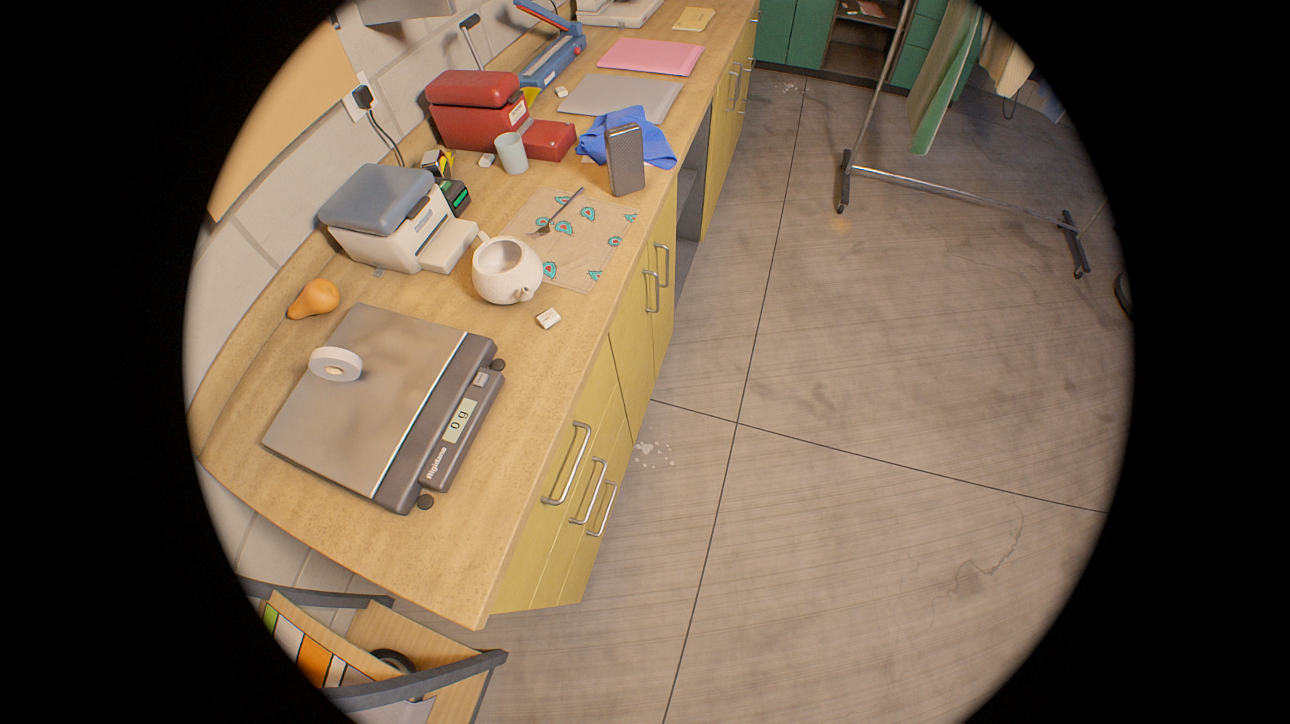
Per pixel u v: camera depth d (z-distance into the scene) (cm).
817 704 111.4
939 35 155.9
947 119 270.7
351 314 69.5
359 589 114.4
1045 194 230.5
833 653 118.5
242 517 73.4
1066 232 212.9
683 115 107.3
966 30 130.0
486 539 55.3
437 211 80.5
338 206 71.2
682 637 122.6
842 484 145.5
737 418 159.2
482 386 63.5
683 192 153.3
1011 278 193.7
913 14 232.6
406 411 59.9
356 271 81.4
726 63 126.8
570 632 123.6
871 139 253.7
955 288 190.4
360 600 110.6
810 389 164.8
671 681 116.3
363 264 82.4
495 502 57.9
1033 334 176.4
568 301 76.0
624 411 114.5
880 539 135.4
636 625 124.5
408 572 52.9
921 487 143.8
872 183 230.2
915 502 141.2
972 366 168.5
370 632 110.2
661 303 128.6
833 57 294.5
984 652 114.1
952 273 195.2
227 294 64.0
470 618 50.2
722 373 169.2
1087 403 157.5
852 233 209.1
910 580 128.2
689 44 128.0
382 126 88.4
